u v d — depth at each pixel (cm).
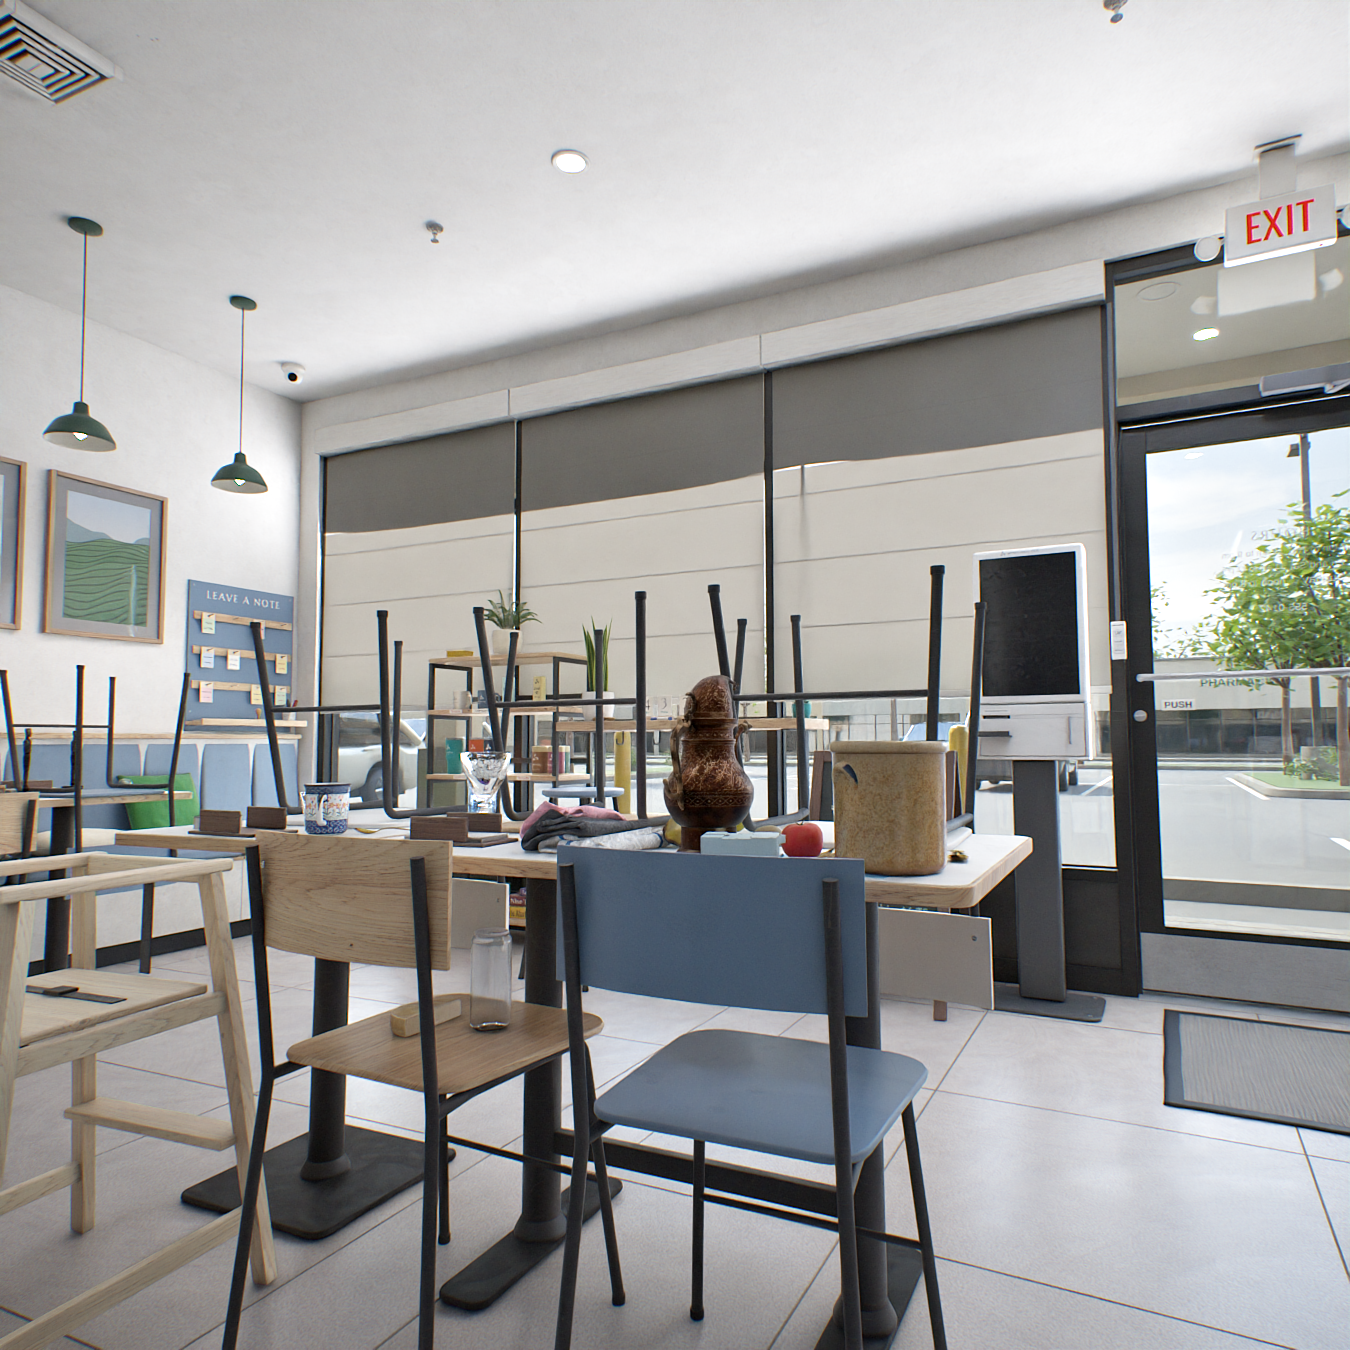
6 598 409.8
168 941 424.0
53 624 426.2
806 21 264.9
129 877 149.5
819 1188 153.2
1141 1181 200.0
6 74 283.0
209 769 484.8
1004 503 371.2
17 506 415.1
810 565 406.1
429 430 499.9
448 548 499.3
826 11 261.5
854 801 124.3
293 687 541.5
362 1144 214.9
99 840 393.2
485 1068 135.4
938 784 124.3
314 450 538.1
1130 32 271.1
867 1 258.3
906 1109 134.8
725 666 165.3
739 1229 179.5
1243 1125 229.6
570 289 415.9
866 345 394.8
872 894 118.1
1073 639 332.4
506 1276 161.7
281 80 288.4
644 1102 122.2
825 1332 146.3
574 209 354.7
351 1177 198.8
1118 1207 188.8
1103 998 336.3
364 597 524.6
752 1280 162.9
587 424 464.2
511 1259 166.9
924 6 260.3
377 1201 188.9
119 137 316.0
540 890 177.6
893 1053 141.2
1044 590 337.7
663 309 434.9
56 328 434.4
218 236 374.9
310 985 363.0
